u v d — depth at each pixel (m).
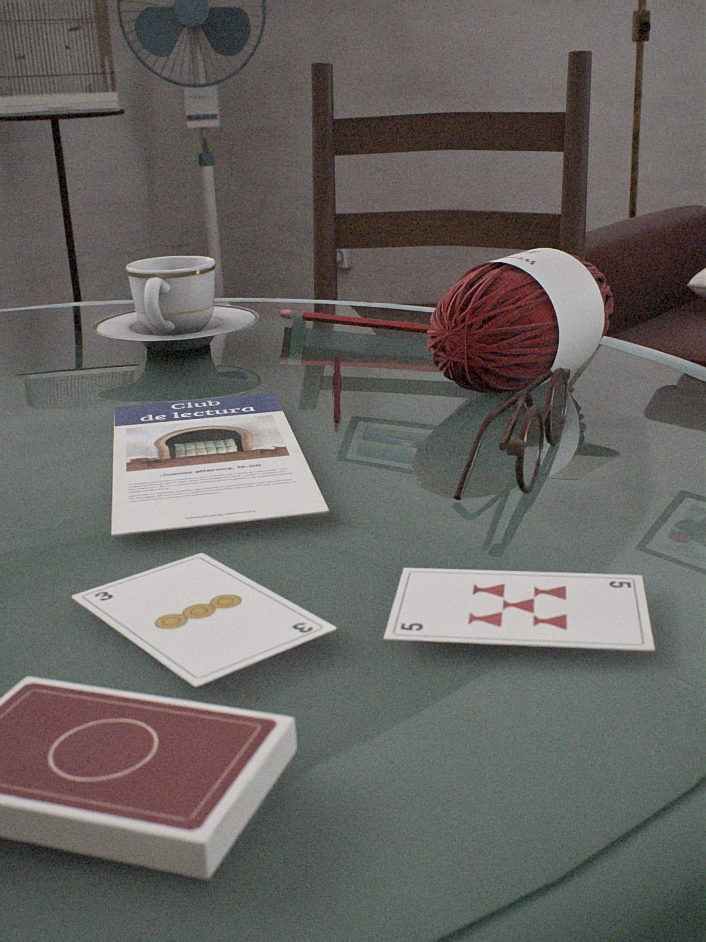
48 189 3.662
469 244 1.493
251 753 0.329
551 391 0.591
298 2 3.693
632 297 2.146
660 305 2.246
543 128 1.413
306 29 3.703
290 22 3.736
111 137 3.814
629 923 0.279
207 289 0.844
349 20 3.587
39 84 3.570
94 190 3.800
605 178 3.195
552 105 3.234
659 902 0.286
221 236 4.219
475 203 3.485
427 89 3.478
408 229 1.511
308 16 3.683
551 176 3.298
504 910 0.285
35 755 0.333
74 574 0.495
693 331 1.992
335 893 0.296
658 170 3.092
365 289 3.856
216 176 4.147
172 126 4.005
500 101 3.333
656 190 3.111
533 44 3.218
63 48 3.613
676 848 0.304
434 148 1.479
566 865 0.300
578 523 0.525
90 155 3.762
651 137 3.079
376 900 0.292
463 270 3.583
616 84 3.099
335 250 1.535
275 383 0.777
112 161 3.835
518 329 0.657
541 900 0.288
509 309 0.657
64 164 3.692
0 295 3.597
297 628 0.425
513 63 3.273
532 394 0.725
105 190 3.834
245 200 4.090
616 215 3.205
